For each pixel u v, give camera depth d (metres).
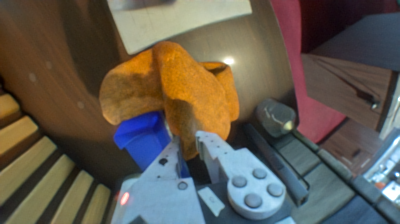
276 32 0.173
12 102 0.113
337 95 0.974
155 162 0.077
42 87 0.134
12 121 0.112
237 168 0.056
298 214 0.147
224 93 0.157
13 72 0.113
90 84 0.152
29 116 0.142
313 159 0.196
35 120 0.147
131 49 0.135
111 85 0.152
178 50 0.114
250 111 0.215
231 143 0.234
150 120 0.137
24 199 0.089
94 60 0.142
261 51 0.180
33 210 0.087
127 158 0.207
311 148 0.215
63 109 0.154
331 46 0.996
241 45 0.172
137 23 0.126
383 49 0.590
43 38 0.113
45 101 0.142
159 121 0.150
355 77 0.726
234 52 0.174
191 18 0.135
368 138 1.343
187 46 0.161
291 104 0.229
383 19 0.834
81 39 0.129
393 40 0.579
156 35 0.135
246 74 0.190
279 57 0.189
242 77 0.190
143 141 0.137
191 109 0.112
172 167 0.072
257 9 0.156
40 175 0.122
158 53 0.120
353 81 0.756
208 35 0.160
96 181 0.217
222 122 0.154
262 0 0.152
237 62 0.180
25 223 0.074
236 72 0.186
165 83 0.109
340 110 1.003
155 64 0.146
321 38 1.177
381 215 0.086
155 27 0.132
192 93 0.117
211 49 0.168
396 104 0.485
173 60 0.110
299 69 1.269
